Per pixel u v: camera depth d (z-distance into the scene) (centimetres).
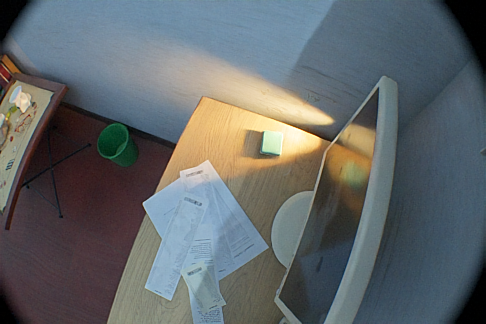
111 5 47.3
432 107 37.8
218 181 65.2
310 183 65.1
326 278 26.8
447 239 24.2
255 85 63.9
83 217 134.2
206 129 69.8
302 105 63.8
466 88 24.9
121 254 128.2
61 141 150.8
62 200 137.2
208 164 66.6
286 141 68.7
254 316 54.5
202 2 42.0
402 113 47.3
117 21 53.6
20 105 85.1
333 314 20.4
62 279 120.4
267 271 58.2
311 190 64.5
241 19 43.7
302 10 36.2
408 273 31.1
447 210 26.6
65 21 56.2
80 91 116.7
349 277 21.5
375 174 24.8
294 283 39.3
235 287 57.0
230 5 40.9
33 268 120.4
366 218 23.4
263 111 74.5
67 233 130.5
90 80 97.8
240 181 65.3
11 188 75.7
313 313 25.1
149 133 140.5
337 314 20.2
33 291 114.4
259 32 45.6
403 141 49.8
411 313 24.7
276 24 41.9
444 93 33.0
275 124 70.3
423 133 40.5
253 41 48.8
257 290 56.7
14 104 93.1
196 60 62.3
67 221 133.0
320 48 43.1
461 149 25.9
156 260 58.8
